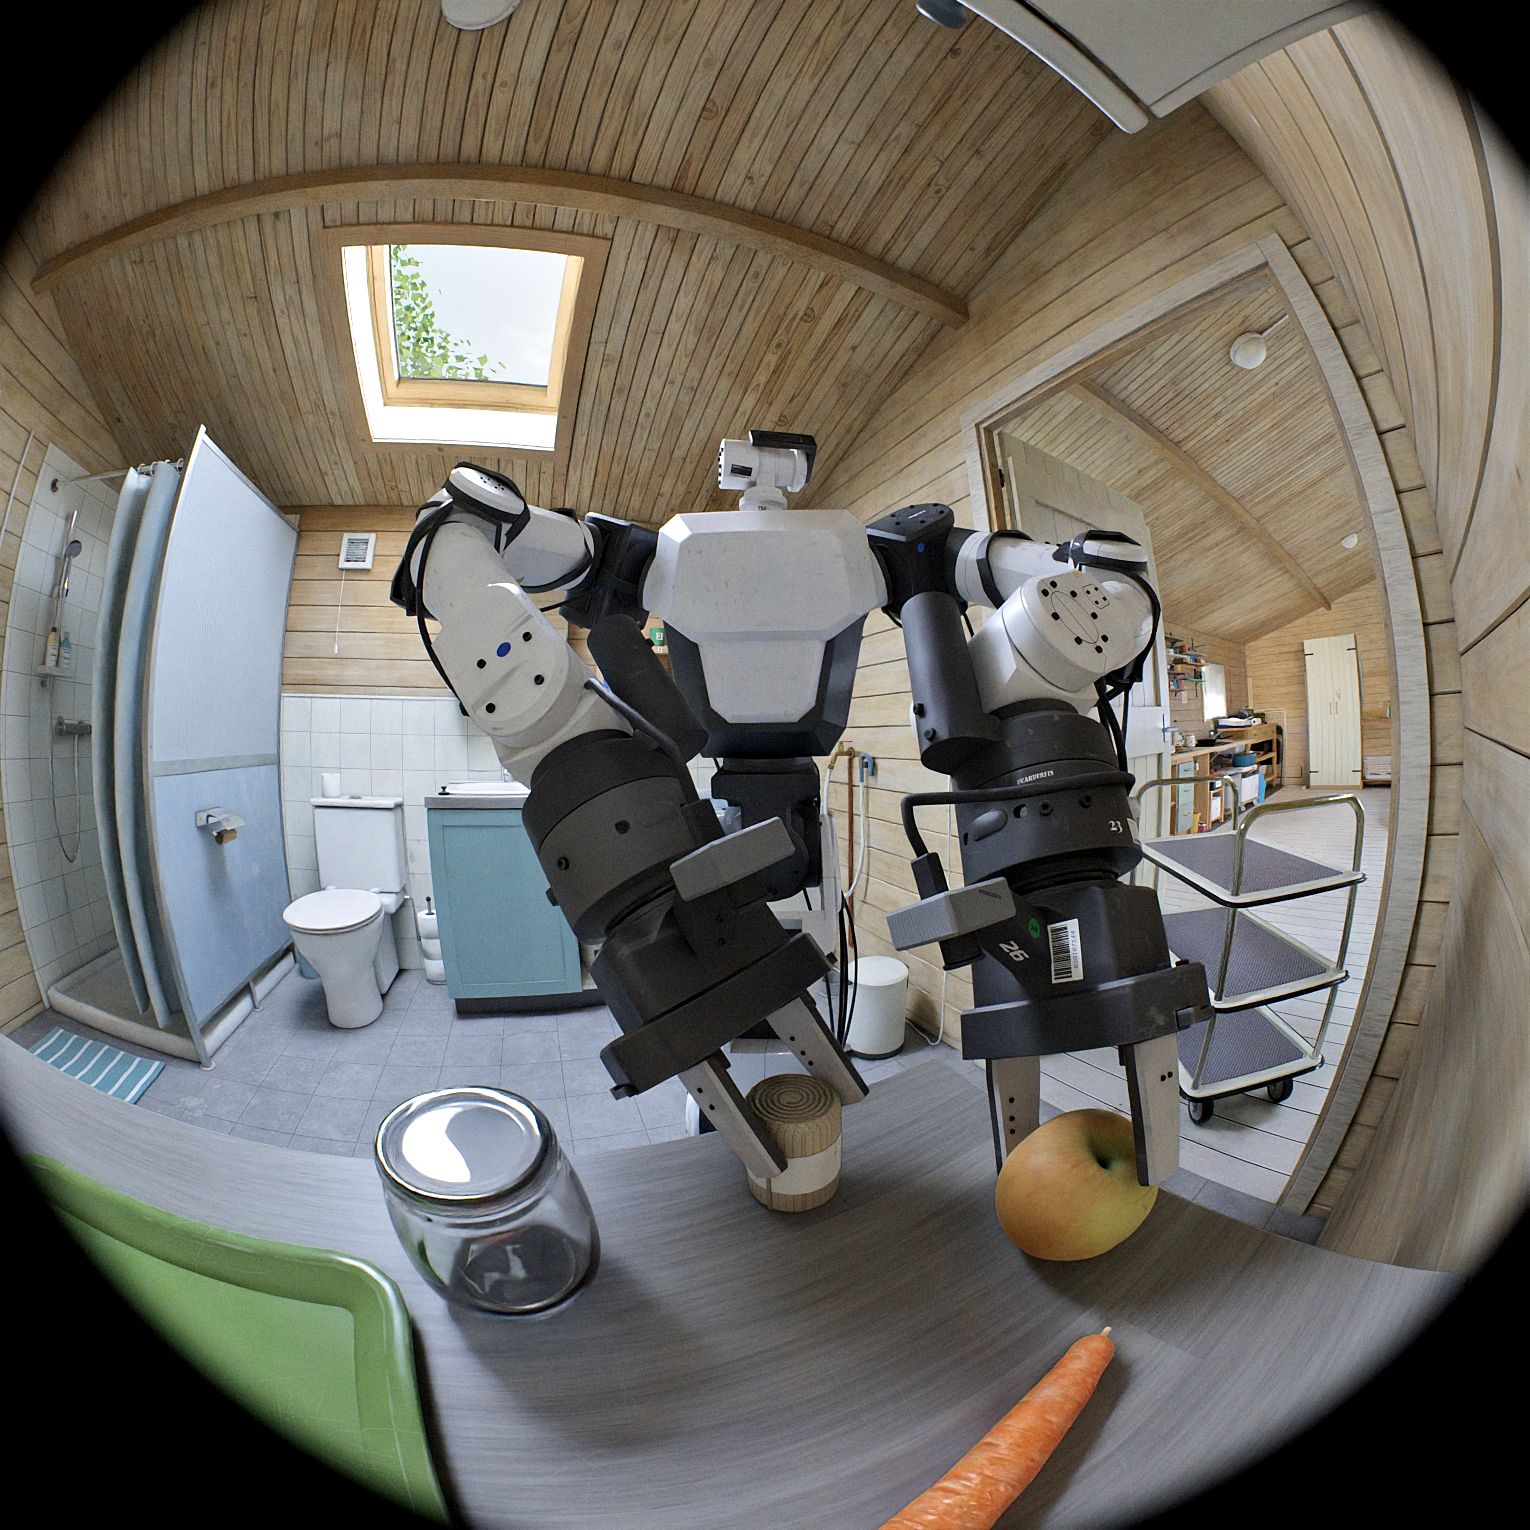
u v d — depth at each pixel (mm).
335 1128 725
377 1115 844
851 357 1674
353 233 786
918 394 1703
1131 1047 140
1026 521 1420
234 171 383
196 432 803
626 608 670
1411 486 436
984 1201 166
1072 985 167
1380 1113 324
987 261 1292
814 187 1050
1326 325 500
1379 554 517
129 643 721
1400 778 479
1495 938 126
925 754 240
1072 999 162
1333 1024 899
